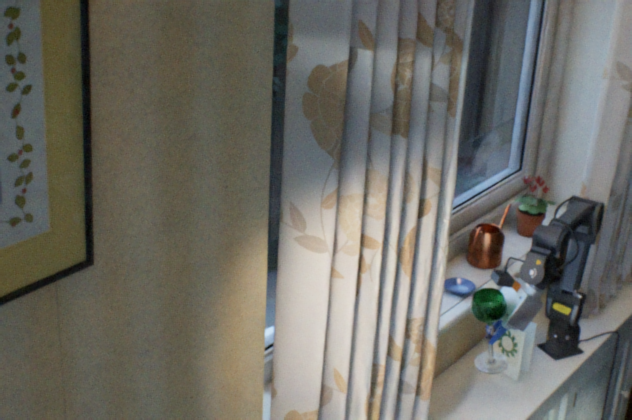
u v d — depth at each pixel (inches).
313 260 65.98
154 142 58.77
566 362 105.11
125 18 54.16
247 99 64.53
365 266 70.14
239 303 70.40
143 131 57.77
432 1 65.63
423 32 66.65
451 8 67.53
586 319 113.59
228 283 68.67
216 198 64.93
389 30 63.12
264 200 69.22
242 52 62.78
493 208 116.30
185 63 58.93
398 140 68.19
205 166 63.11
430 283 78.55
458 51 70.26
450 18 67.82
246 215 68.06
